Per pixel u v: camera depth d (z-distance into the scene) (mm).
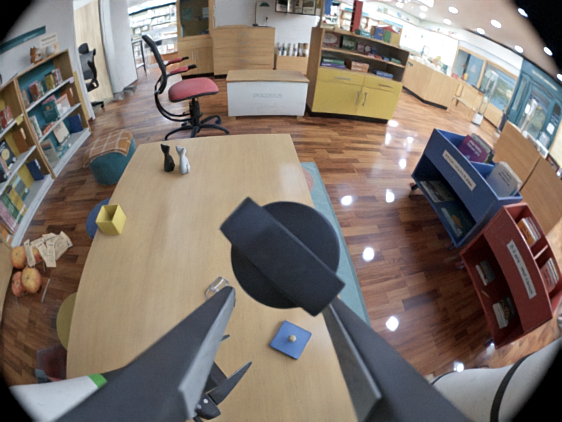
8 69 564
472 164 1025
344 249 1201
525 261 554
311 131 2083
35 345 566
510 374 76
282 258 74
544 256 588
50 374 447
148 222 636
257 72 2045
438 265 1133
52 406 52
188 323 63
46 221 1168
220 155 880
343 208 1417
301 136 2000
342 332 67
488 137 3150
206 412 186
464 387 153
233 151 902
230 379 262
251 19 2966
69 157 1713
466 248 1007
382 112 2250
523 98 2628
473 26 2941
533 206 1298
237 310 484
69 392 81
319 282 73
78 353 333
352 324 70
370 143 2033
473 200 952
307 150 1844
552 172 937
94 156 1263
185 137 1927
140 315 445
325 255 99
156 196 713
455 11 2689
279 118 2239
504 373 92
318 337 447
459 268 1088
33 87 951
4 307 596
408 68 3673
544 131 2186
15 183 1041
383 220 1365
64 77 1432
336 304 89
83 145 1905
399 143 2118
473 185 943
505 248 705
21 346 502
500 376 95
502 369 106
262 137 987
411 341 838
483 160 1072
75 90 1613
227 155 882
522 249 584
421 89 3477
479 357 686
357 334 63
